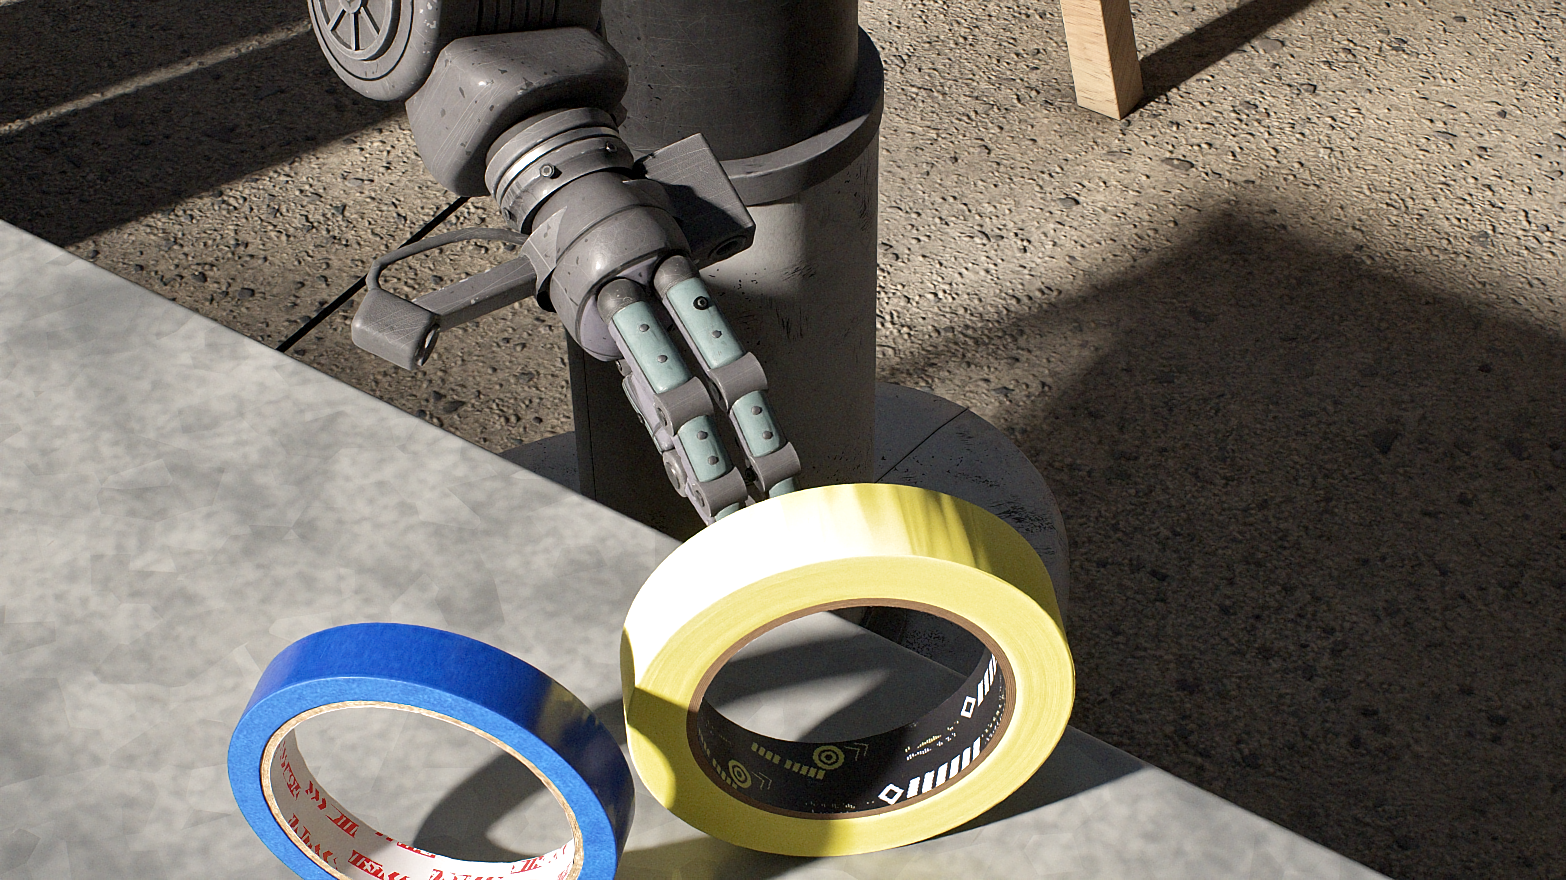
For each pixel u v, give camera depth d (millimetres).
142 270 2033
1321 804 1631
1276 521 1813
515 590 752
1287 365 1932
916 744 678
